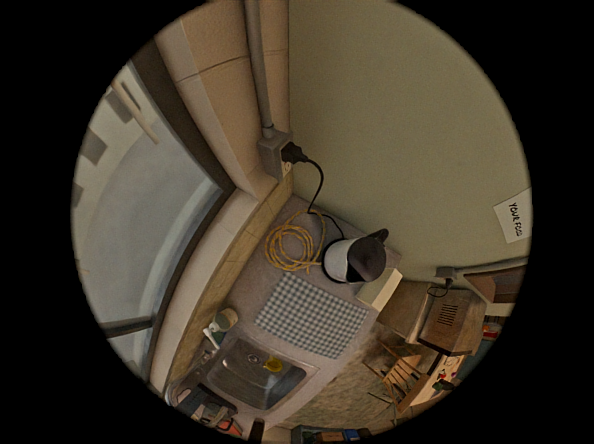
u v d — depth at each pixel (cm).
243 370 38.5
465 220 16.8
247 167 24.3
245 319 39.6
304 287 45.2
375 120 17.3
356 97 15.5
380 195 32.2
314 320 40.5
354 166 29.6
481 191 10.1
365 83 12.6
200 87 7.9
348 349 35.5
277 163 25.0
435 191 19.5
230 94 11.4
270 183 37.2
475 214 13.6
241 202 36.3
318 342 36.8
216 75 7.9
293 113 24.7
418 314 48.5
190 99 10.1
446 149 12.1
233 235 32.9
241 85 11.6
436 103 8.2
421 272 53.6
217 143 18.6
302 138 30.6
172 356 14.7
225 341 34.2
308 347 35.9
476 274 20.7
